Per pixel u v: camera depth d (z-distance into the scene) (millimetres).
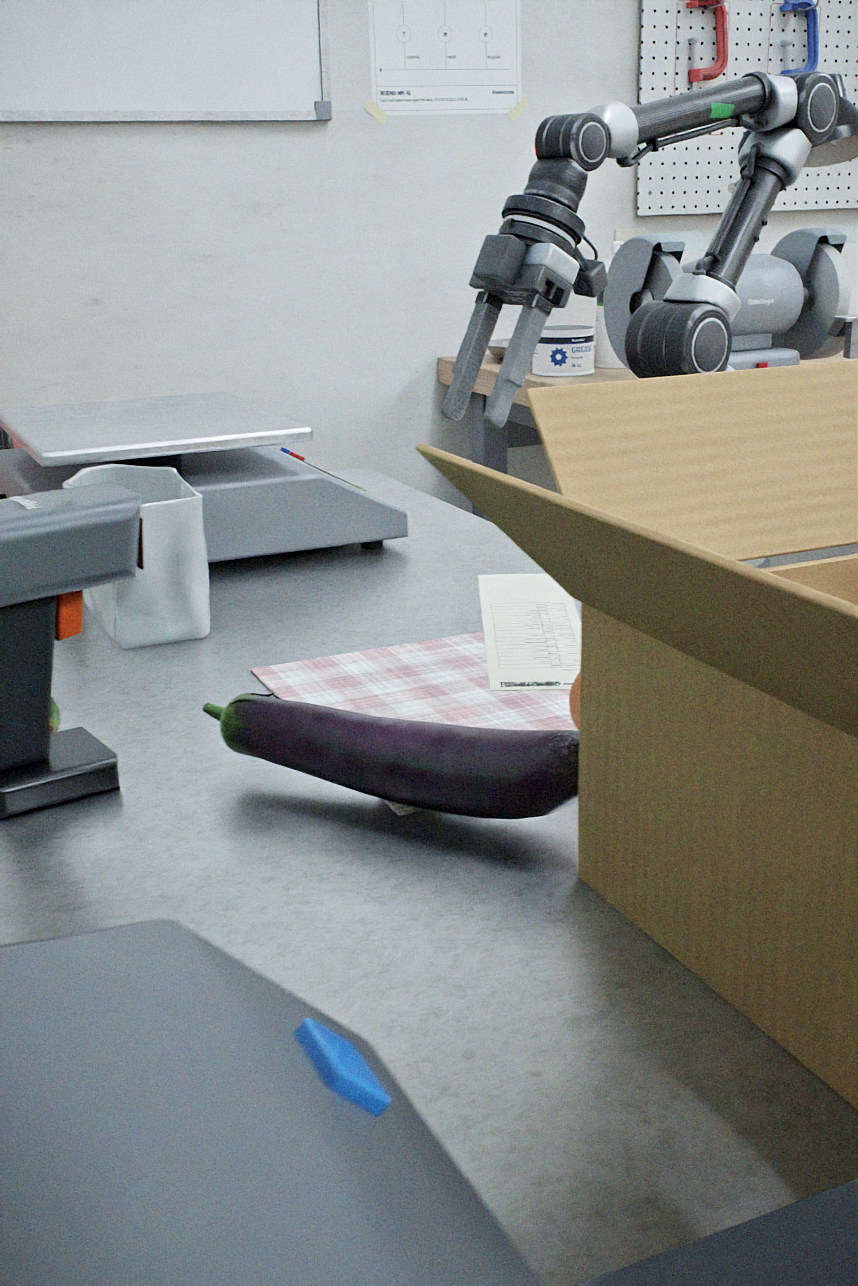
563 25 2411
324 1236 193
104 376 2254
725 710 496
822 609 327
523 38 2387
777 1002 493
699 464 620
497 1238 242
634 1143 448
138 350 2265
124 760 757
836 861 451
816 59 2578
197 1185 202
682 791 530
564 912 590
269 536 1125
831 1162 437
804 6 2544
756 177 1294
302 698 837
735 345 1995
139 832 672
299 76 2237
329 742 686
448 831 666
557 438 600
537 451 2625
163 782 728
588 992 532
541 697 830
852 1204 357
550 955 558
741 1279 333
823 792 452
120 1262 187
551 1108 466
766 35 2552
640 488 605
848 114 2253
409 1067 489
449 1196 244
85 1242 190
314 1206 199
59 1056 232
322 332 2385
